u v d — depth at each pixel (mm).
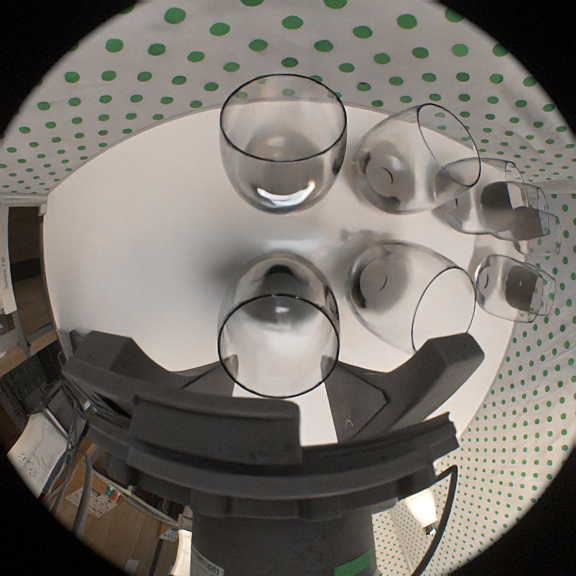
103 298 198
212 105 142
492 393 264
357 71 91
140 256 189
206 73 88
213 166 170
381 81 97
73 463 61
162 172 167
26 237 400
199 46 52
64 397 126
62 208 157
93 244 180
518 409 160
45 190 124
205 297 203
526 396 150
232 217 185
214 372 95
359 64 81
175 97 109
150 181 168
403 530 298
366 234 192
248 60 81
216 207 181
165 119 142
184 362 222
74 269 185
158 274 195
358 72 92
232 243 191
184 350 218
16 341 208
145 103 98
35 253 507
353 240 193
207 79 97
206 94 120
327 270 200
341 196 182
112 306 202
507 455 126
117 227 178
